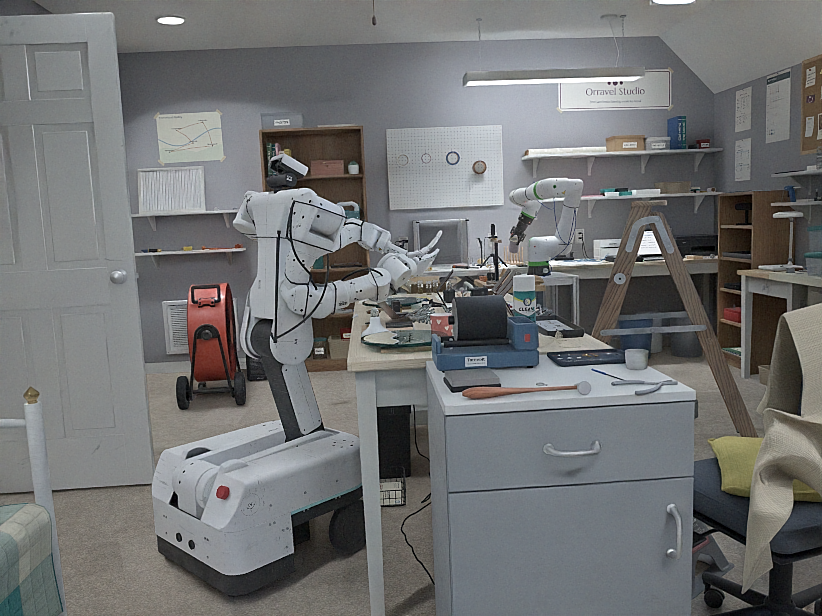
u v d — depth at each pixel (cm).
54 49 289.7
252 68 537.5
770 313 466.9
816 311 134.9
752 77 501.0
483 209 561.1
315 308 227.6
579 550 143.9
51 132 293.3
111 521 278.2
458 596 143.7
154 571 235.9
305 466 223.9
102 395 308.5
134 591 223.2
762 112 493.6
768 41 453.6
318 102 543.5
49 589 163.0
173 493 246.4
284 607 210.6
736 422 306.2
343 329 556.7
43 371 304.8
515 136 555.4
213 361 449.9
